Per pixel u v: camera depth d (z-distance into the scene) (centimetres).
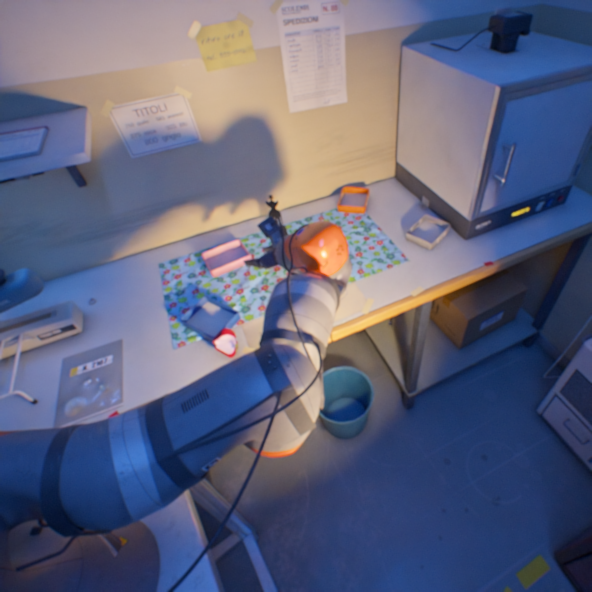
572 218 135.4
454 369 175.8
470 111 104.7
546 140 114.0
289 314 66.3
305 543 143.8
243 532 132.5
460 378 191.1
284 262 89.9
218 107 112.7
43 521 56.0
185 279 119.7
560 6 133.6
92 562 55.4
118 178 112.9
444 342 186.7
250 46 106.2
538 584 133.1
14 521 45.3
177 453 44.7
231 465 165.0
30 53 87.9
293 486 158.2
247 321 106.6
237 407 48.0
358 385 175.3
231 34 102.3
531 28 143.9
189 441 46.5
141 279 120.6
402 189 152.6
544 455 163.3
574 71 100.3
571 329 179.9
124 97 100.8
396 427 174.5
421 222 134.8
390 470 161.3
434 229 132.5
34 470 42.1
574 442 158.3
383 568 137.6
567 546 128.4
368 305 109.4
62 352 101.4
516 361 196.9
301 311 66.5
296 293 68.6
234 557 141.5
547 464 160.6
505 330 190.5
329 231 81.6
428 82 116.8
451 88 108.4
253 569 138.8
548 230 131.0
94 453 43.6
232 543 133.1
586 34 128.9
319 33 111.9
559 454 163.3
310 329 66.8
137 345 102.1
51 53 89.3
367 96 131.9
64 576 50.1
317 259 81.4
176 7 93.8
